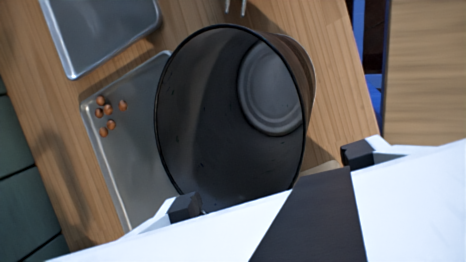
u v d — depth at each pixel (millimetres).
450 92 407
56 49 440
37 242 482
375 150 104
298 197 57
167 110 219
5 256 437
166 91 211
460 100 406
